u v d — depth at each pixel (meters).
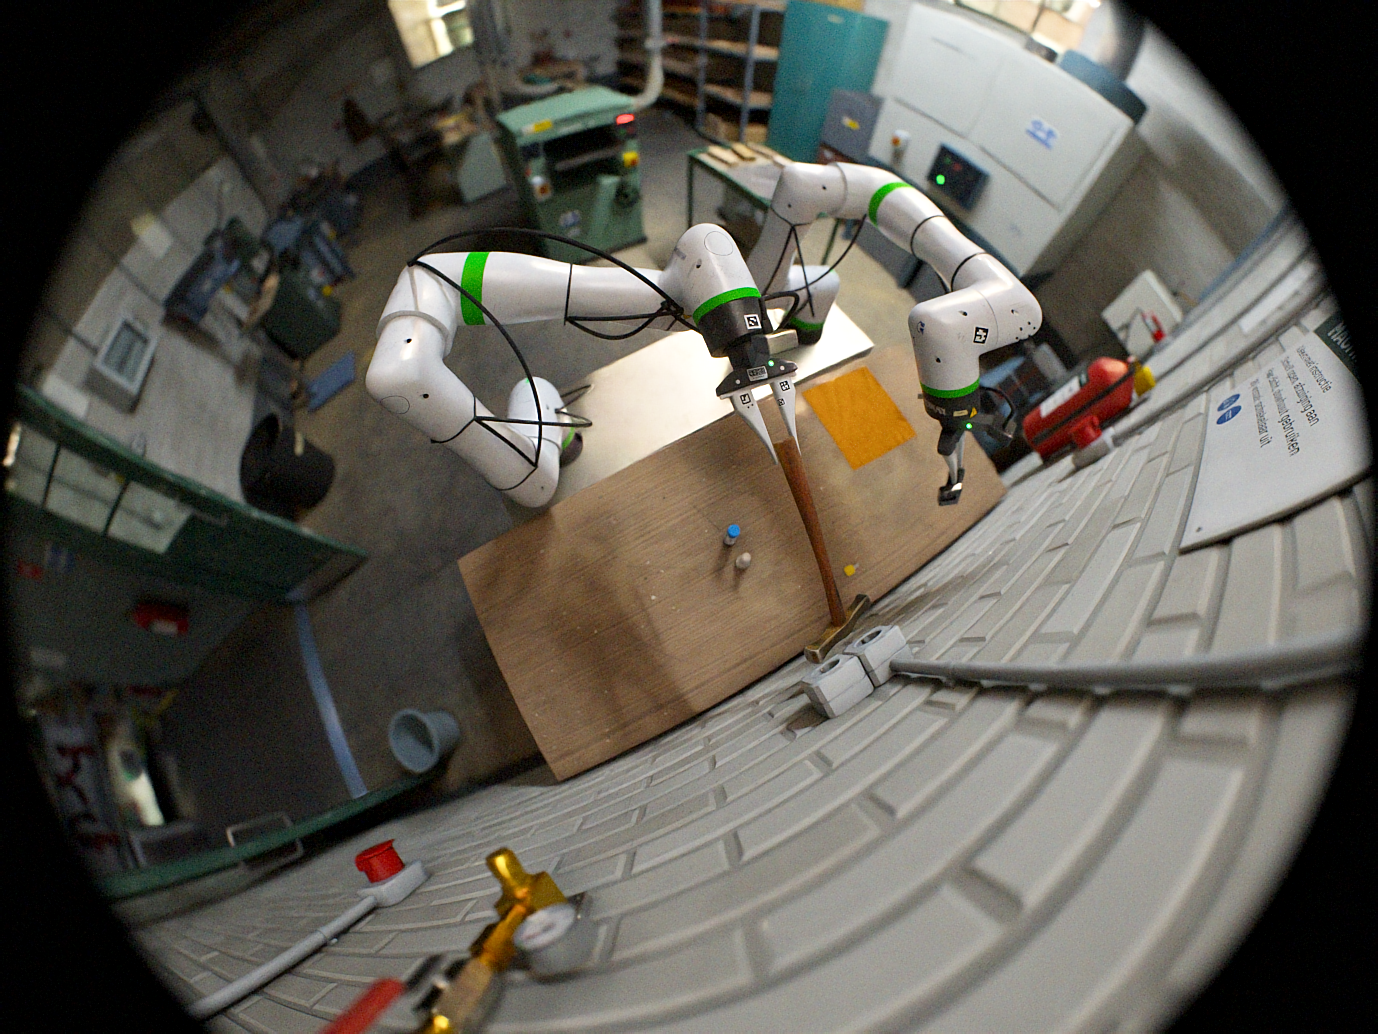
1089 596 0.243
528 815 0.614
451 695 1.632
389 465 1.950
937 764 0.217
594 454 1.048
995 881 0.098
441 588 1.769
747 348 0.494
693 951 0.154
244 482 1.353
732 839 0.279
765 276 0.848
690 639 0.859
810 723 0.449
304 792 1.394
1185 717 0.074
